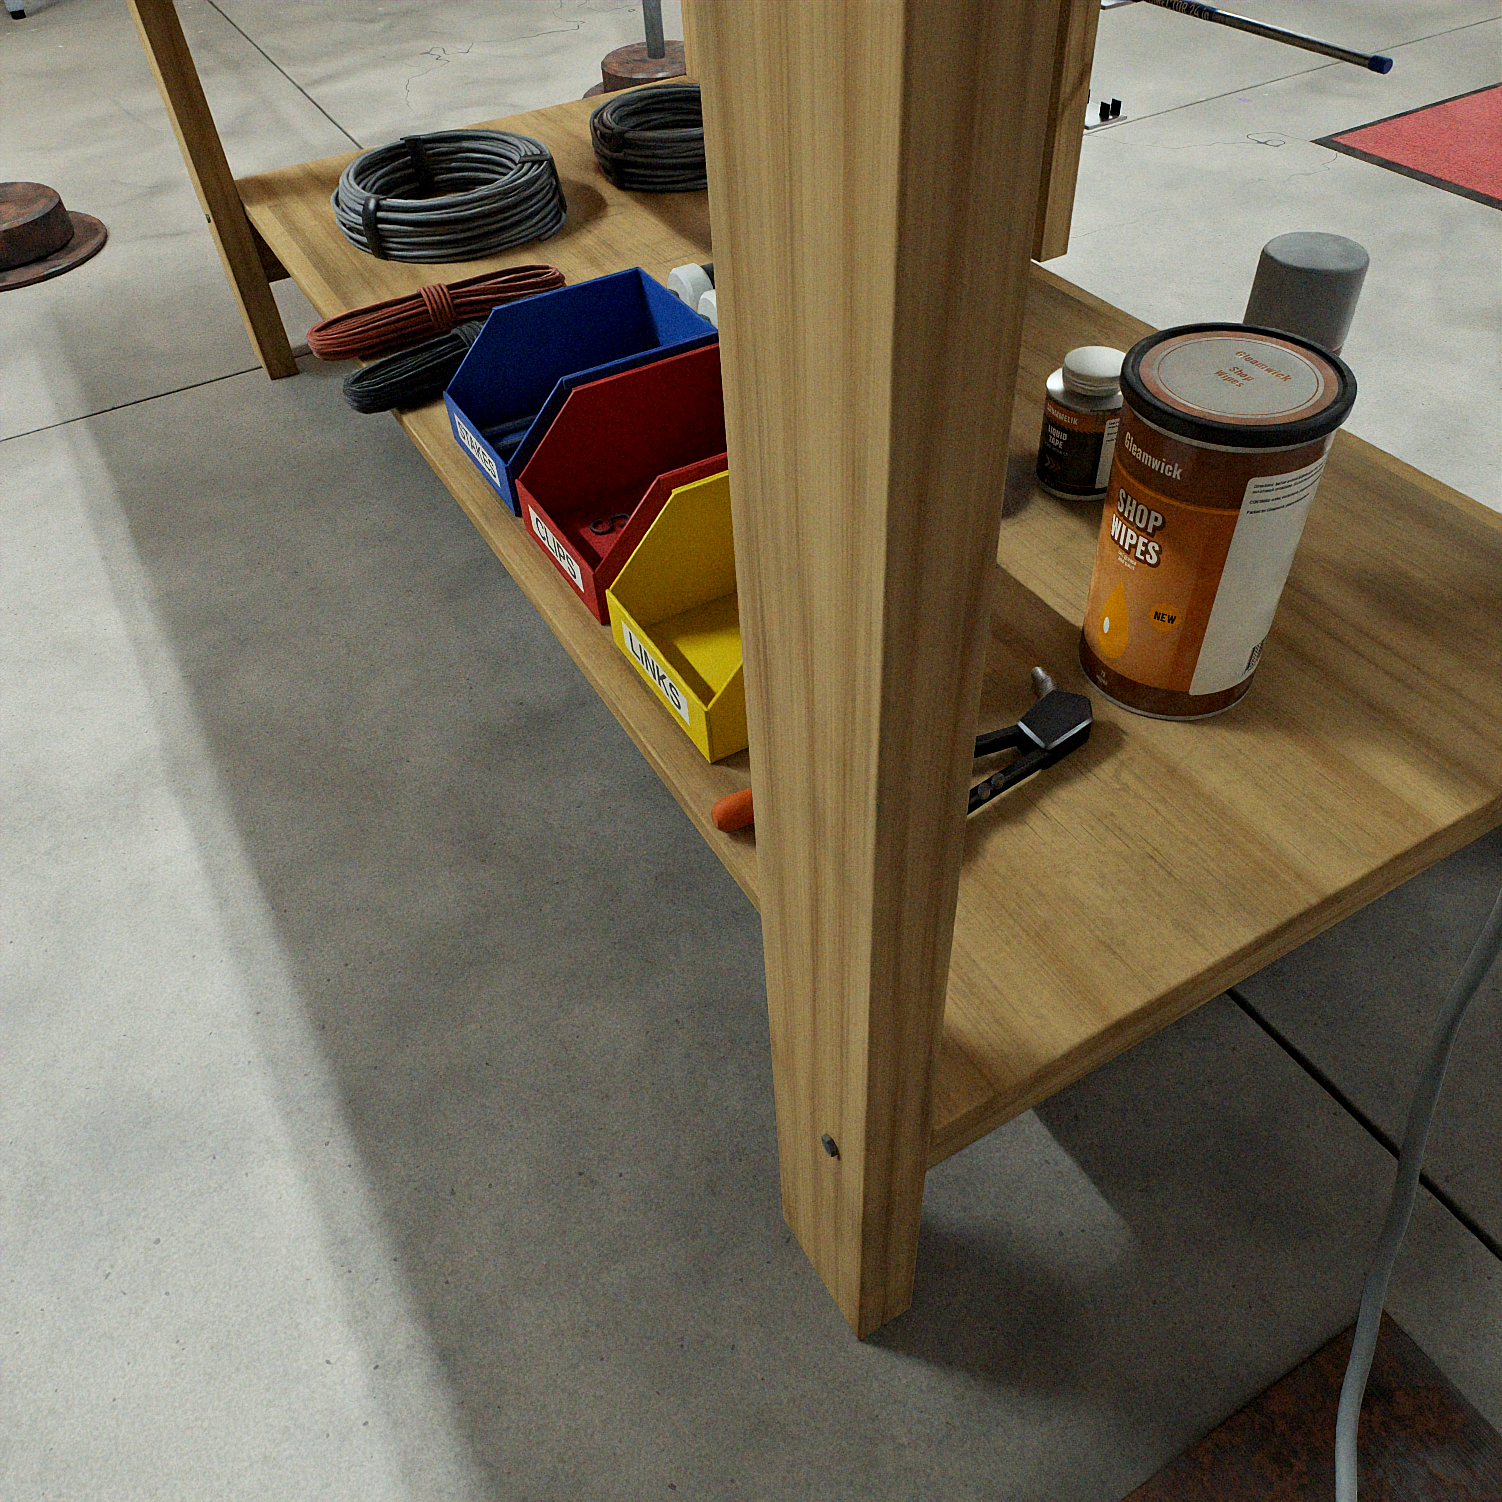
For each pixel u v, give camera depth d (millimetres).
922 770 379
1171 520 660
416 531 1323
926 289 264
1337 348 779
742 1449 676
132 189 2095
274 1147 818
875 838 391
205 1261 765
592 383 887
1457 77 2174
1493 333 1517
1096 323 1126
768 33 265
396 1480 673
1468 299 1583
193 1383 714
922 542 314
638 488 960
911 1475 663
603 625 848
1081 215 1829
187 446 1474
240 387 1573
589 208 1377
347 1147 815
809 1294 733
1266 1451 654
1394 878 775
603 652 827
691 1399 695
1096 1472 660
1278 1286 724
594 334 1038
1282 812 698
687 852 983
